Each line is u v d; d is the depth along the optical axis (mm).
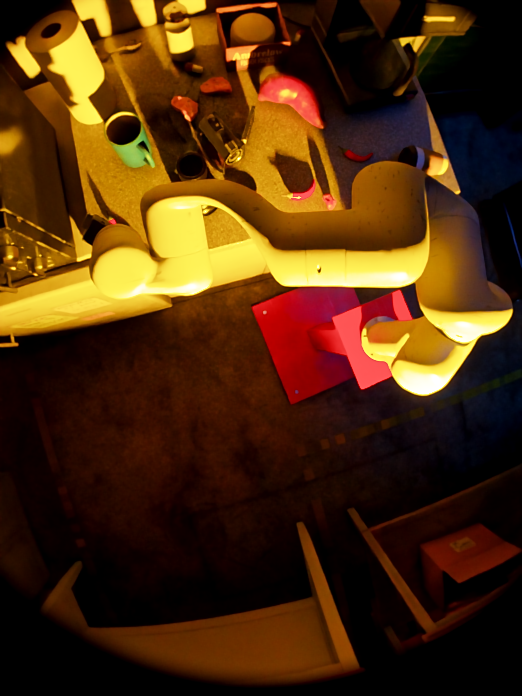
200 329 1590
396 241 308
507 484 1432
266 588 1541
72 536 1489
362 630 1559
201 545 1533
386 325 816
